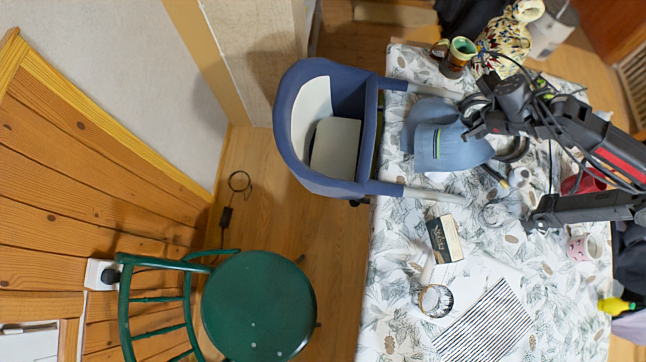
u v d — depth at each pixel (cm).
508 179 73.2
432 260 68.2
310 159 94.7
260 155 158.7
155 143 91.8
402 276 67.2
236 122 161.4
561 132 41.2
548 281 65.2
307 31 133.9
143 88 80.9
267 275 95.3
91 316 60.3
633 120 168.0
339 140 94.5
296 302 92.5
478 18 110.7
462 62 77.0
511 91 42.7
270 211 148.9
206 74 119.3
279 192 152.1
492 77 50.6
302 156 88.8
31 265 43.1
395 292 65.8
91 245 62.1
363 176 71.3
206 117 130.6
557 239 68.8
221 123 149.8
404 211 72.1
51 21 42.8
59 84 47.3
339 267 139.9
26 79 39.3
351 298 135.0
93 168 62.1
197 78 116.1
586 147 38.4
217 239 144.4
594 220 47.7
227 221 144.4
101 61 60.9
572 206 51.8
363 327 63.4
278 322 90.3
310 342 128.4
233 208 149.5
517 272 66.4
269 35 94.8
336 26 188.8
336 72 81.0
